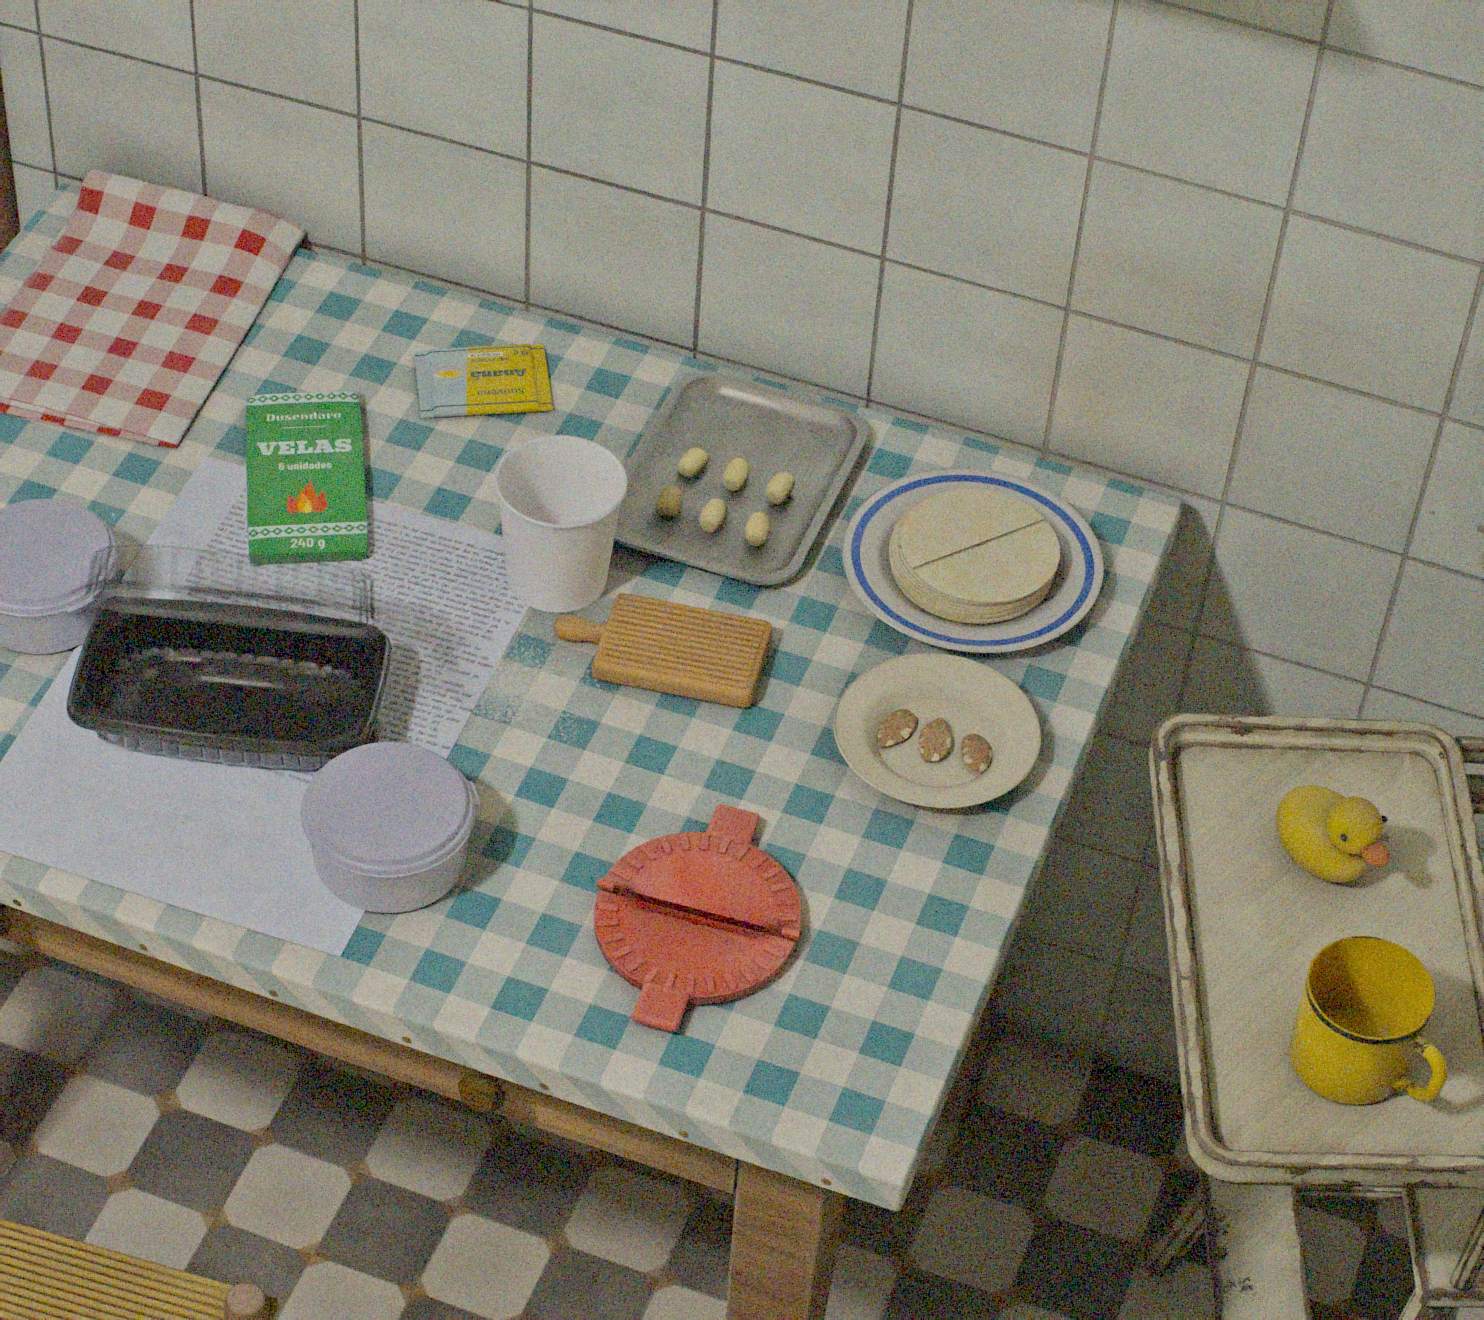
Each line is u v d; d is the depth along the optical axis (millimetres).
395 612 2374
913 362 2538
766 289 2540
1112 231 2378
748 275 2537
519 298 2643
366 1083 2999
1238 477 2499
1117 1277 2894
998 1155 2982
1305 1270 2567
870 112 2382
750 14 2358
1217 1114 2083
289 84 2568
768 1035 2123
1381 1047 2040
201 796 2238
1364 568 2517
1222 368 2430
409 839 2143
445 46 2483
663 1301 2851
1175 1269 2903
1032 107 2325
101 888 2176
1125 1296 2880
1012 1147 2990
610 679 2330
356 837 2141
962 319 2490
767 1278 2263
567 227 2570
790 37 2360
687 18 2381
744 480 2472
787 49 2368
